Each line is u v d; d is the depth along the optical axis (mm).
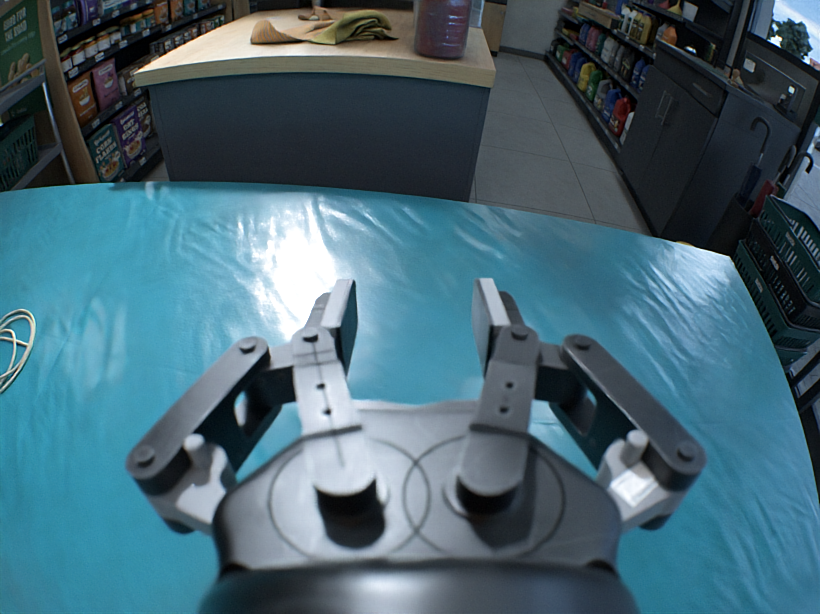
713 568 254
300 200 547
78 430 291
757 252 1089
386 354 395
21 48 813
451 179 681
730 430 357
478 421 83
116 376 338
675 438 80
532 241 531
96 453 281
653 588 250
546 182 2066
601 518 66
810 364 1038
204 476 81
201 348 376
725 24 1451
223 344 382
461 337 417
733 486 312
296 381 94
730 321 473
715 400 384
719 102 1166
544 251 520
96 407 311
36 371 318
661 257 547
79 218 498
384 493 73
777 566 238
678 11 1617
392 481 77
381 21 579
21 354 327
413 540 65
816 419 1051
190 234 485
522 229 546
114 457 284
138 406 323
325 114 603
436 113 592
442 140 627
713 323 467
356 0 1011
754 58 1319
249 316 408
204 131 624
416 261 484
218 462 85
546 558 60
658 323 456
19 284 395
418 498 73
